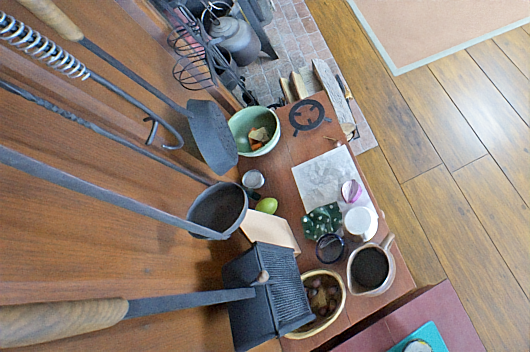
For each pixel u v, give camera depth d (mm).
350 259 710
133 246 458
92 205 421
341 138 1090
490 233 1619
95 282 382
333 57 2250
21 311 207
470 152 1860
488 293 1476
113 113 548
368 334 909
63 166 406
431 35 2359
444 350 889
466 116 1992
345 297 799
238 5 1691
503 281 1503
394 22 2431
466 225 1640
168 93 776
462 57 2253
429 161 1830
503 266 1537
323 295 837
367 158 1839
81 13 583
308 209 960
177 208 602
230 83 1459
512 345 1373
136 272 444
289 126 1114
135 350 394
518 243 1593
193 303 376
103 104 530
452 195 1724
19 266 313
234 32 1538
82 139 453
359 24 2428
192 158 757
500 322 1416
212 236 491
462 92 2090
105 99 539
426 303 950
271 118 1072
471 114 2000
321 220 929
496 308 1444
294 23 2432
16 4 450
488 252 1571
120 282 416
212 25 1527
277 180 1009
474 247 1583
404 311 939
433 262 1546
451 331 913
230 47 1540
